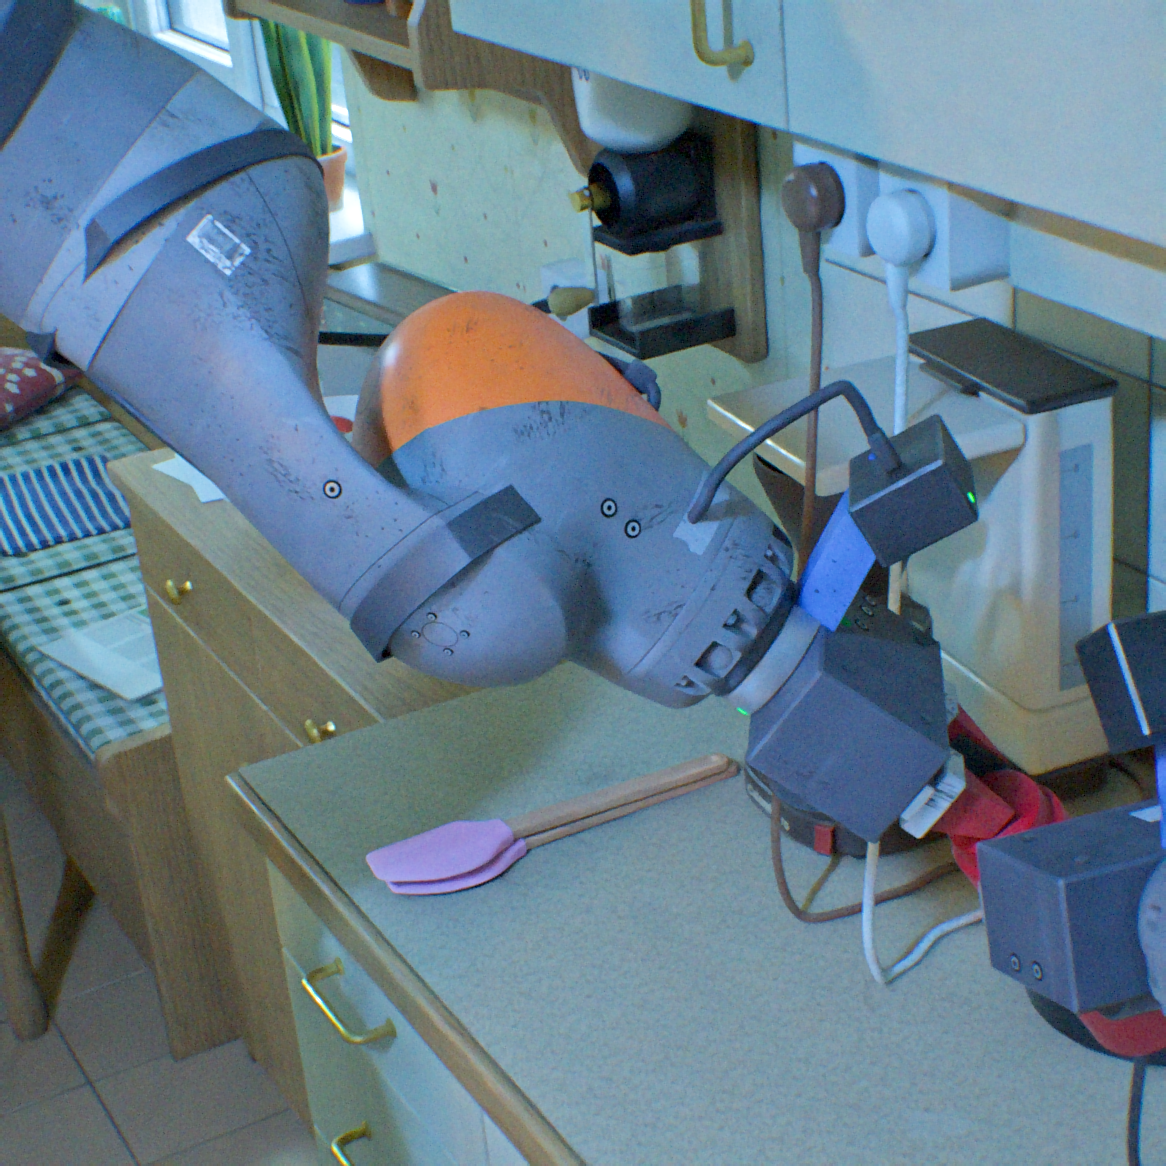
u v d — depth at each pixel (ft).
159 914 9.452
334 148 9.743
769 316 6.706
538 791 5.723
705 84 4.516
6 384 12.758
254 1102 9.454
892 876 5.222
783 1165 4.346
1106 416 5.030
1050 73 3.573
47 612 10.499
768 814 5.447
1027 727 5.299
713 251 6.758
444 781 5.813
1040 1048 4.599
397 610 3.035
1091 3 3.442
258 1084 9.563
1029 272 4.145
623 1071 4.656
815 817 5.291
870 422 3.156
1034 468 5.014
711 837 5.448
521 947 5.098
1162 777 2.864
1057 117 3.588
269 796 5.826
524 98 7.638
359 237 9.332
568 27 4.962
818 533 5.070
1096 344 5.355
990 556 5.256
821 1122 4.451
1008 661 5.299
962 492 3.114
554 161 7.676
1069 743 5.346
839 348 6.364
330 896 5.370
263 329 2.999
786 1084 4.569
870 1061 4.611
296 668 7.202
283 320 3.018
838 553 3.236
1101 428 5.036
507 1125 4.638
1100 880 2.860
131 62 3.018
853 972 4.895
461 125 8.264
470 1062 4.746
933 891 5.150
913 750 3.169
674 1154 4.405
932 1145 4.359
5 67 2.898
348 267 9.710
